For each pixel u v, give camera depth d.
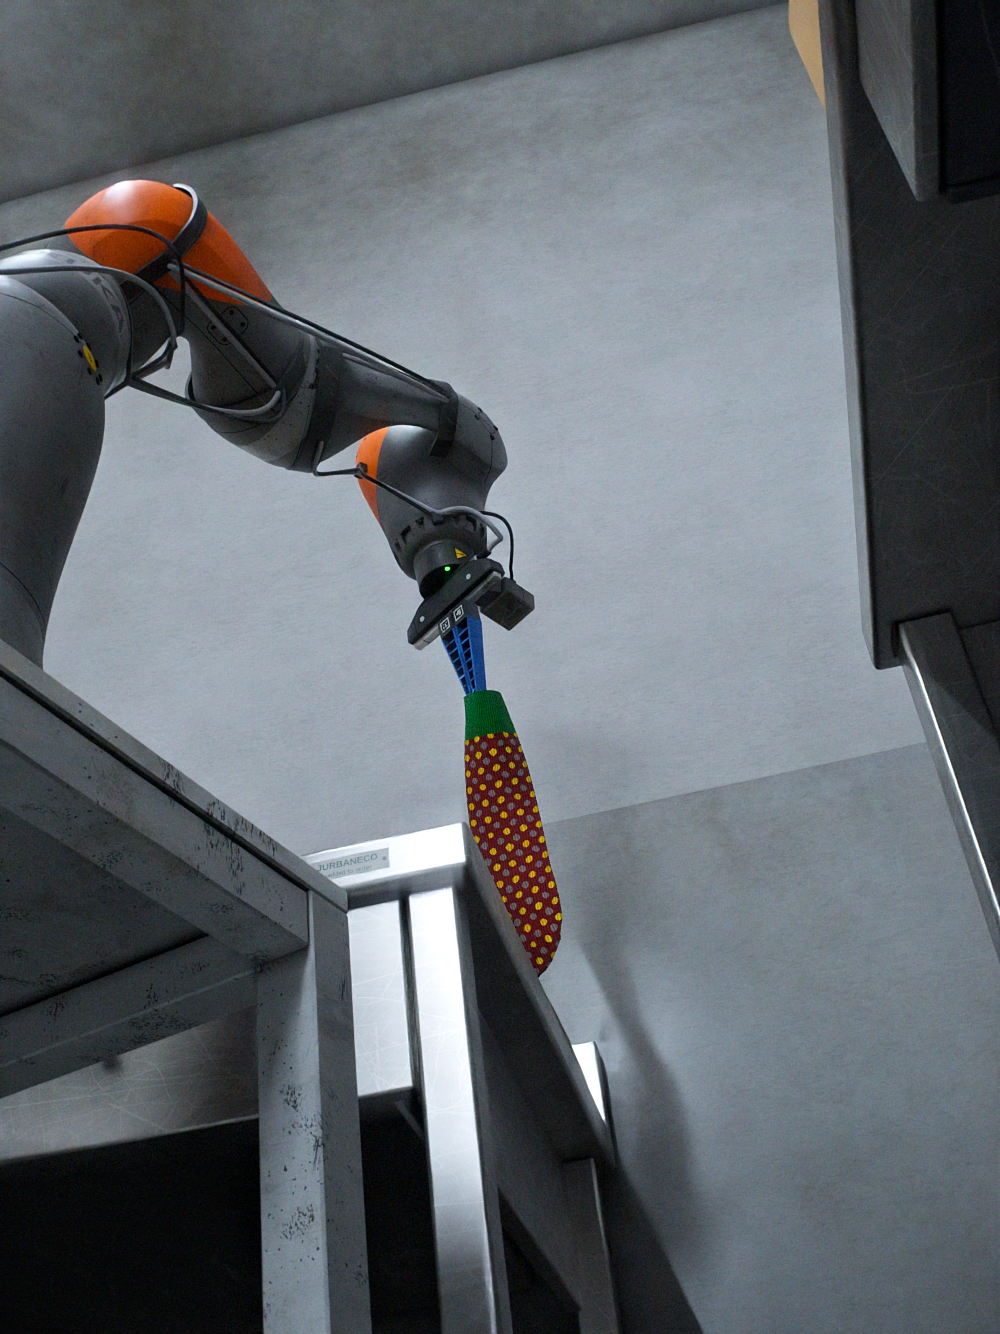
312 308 2.575
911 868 1.746
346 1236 0.755
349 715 2.041
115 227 1.158
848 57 0.698
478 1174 0.978
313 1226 0.744
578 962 1.760
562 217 2.587
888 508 0.937
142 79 2.820
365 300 2.559
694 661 1.982
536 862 1.391
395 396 1.559
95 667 2.184
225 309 1.417
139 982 0.888
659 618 2.035
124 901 0.849
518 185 2.666
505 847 1.401
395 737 2.004
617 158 2.657
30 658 0.882
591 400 2.307
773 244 2.439
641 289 2.436
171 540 2.308
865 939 1.706
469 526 1.591
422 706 2.026
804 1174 1.564
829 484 2.115
